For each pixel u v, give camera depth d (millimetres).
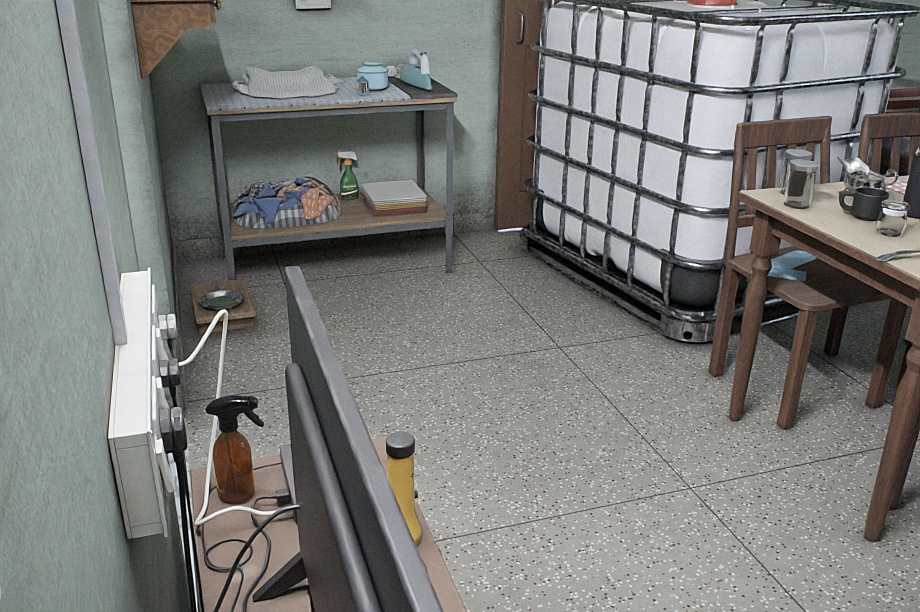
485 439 2624
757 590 2047
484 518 2281
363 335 3258
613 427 2695
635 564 2125
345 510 834
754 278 2532
